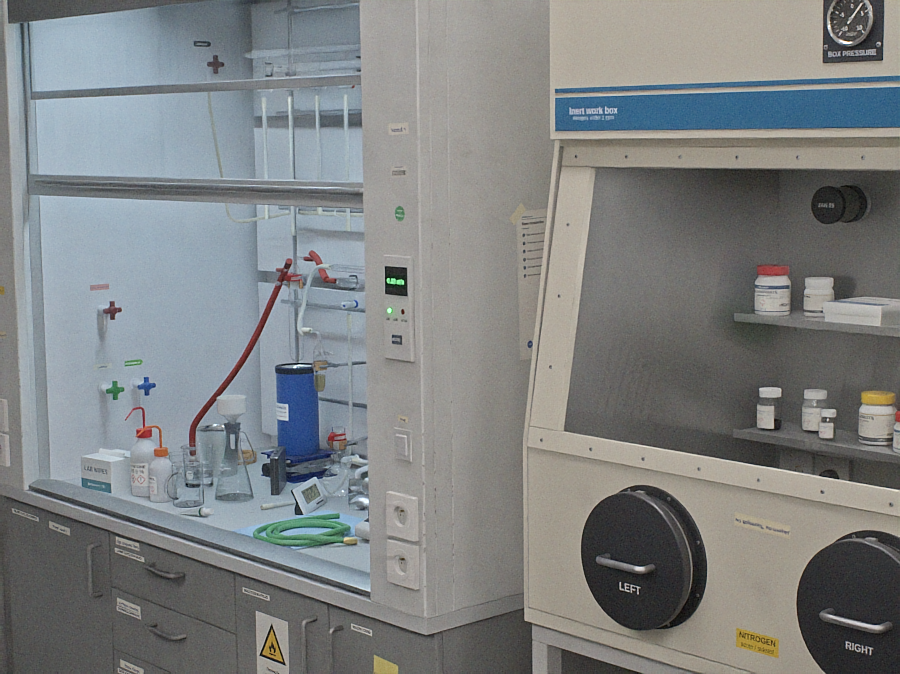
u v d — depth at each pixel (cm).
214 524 399.1
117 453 440.6
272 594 362.3
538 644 307.8
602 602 284.6
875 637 243.4
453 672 325.6
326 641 348.9
